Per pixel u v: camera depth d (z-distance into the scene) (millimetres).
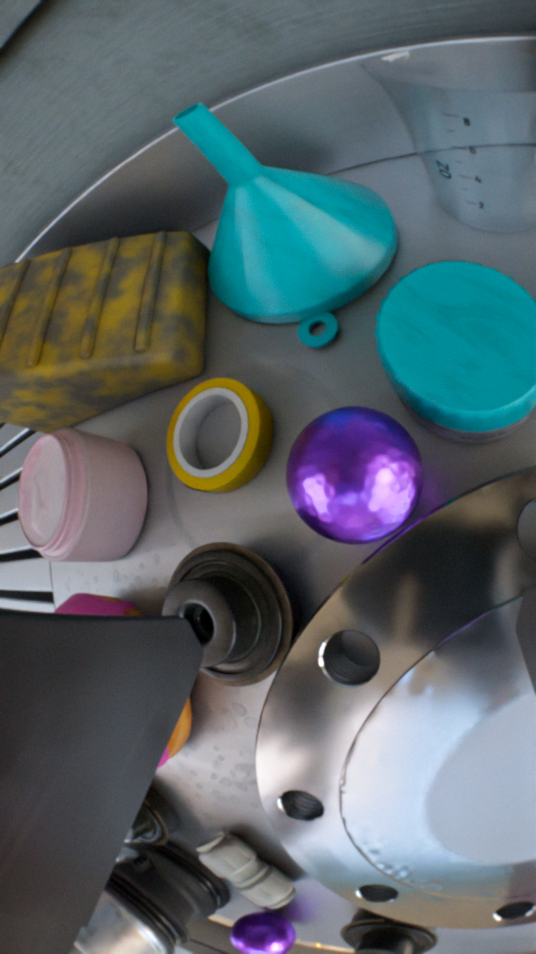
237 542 162
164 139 124
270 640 132
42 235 164
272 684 126
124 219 178
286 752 120
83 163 132
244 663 136
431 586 109
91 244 162
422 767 98
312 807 122
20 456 262
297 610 144
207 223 202
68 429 164
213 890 135
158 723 57
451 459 131
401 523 113
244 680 134
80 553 160
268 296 152
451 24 53
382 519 106
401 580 113
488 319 99
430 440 135
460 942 73
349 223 130
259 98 106
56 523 151
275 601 132
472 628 100
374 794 102
